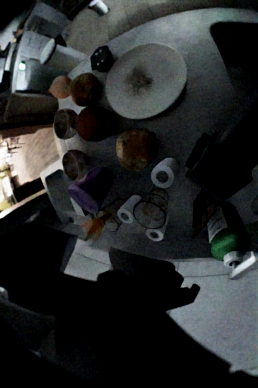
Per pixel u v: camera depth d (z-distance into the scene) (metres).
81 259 0.304
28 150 1.857
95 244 0.356
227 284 0.167
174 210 0.320
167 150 0.270
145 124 0.260
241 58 0.271
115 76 0.217
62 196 0.595
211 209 0.170
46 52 0.416
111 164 0.316
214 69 0.183
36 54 0.411
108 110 0.265
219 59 0.171
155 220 0.265
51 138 1.479
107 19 0.638
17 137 1.919
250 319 0.081
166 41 0.175
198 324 0.107
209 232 0.229
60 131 0.275
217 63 0.176
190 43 0.168
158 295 0.065
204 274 0.208
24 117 0.778
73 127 0.256
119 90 0.231
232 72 0.341
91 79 0.209
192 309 0.139
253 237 0.234
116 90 0.231
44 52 0.414
